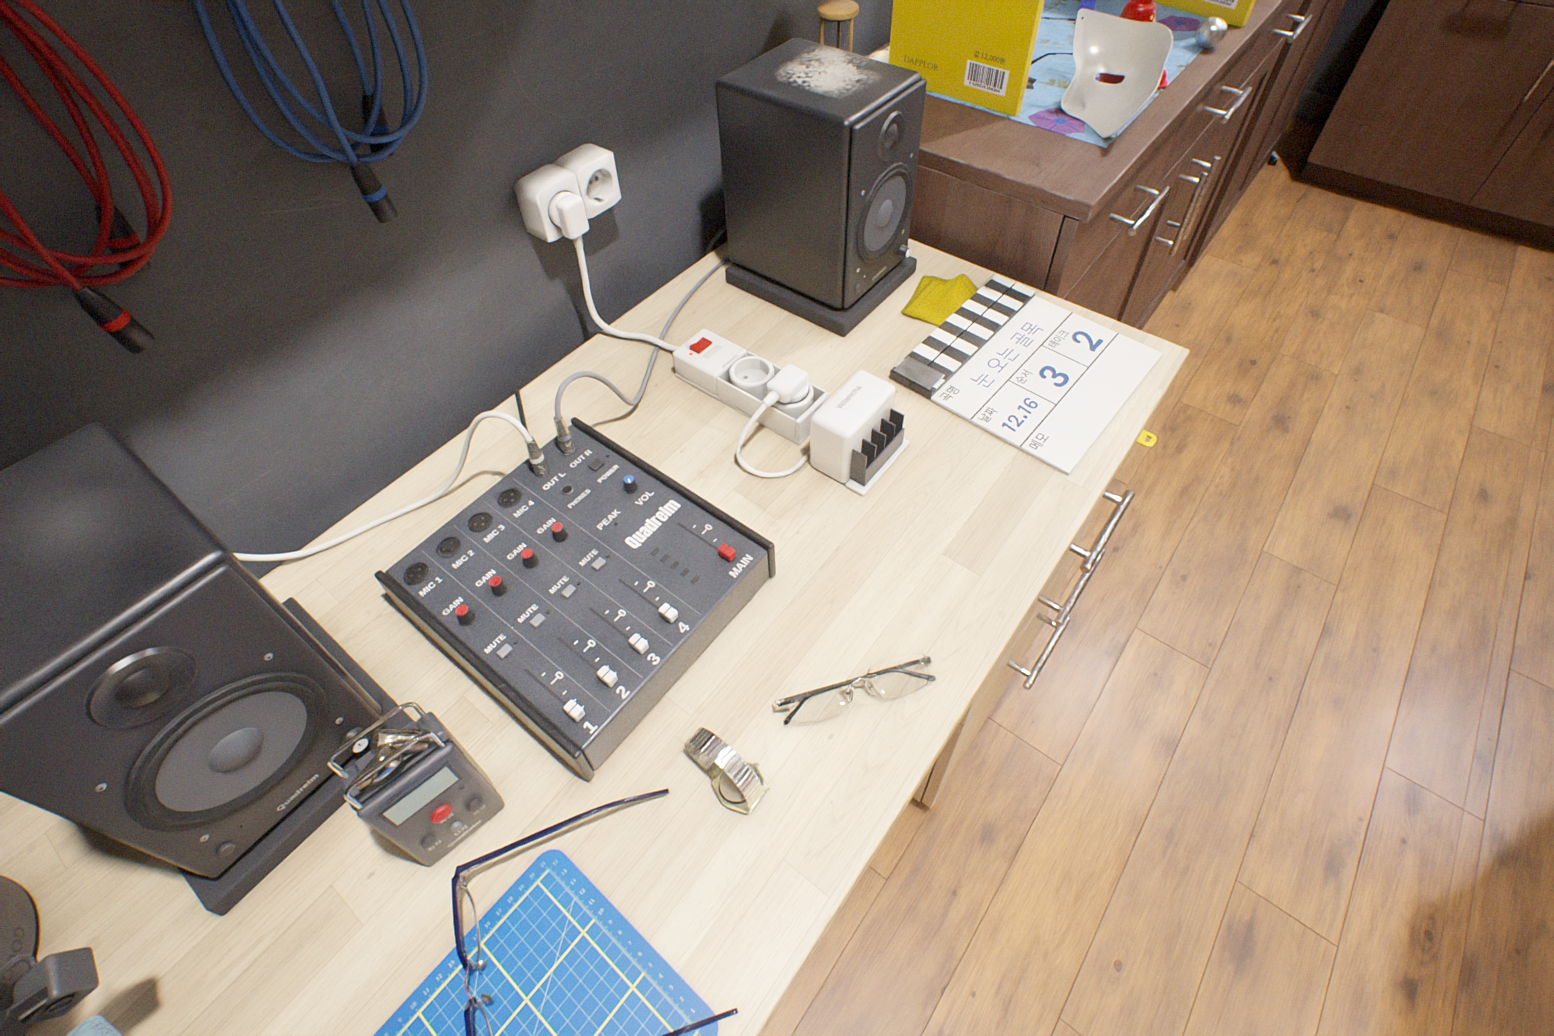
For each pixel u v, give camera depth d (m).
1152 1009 1.104
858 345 0.939
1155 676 1.434
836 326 0.942
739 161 0.887
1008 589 0.713
